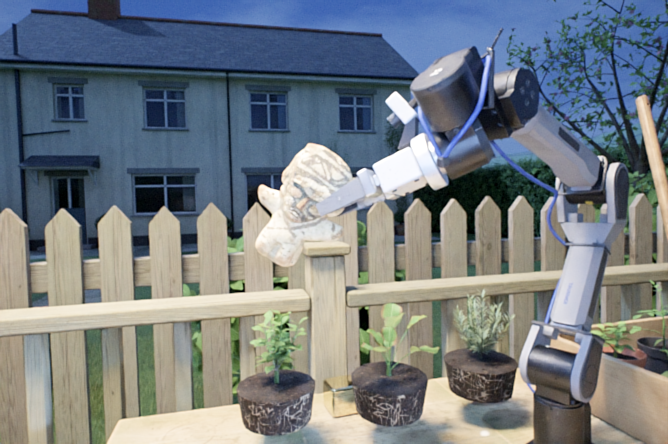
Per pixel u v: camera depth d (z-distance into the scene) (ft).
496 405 2.508
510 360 2.310
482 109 1.491
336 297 2.943
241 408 2.004
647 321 2.916
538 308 3.502
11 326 2.486
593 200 2.118
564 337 2.735
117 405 2.707
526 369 2.007
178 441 2.208
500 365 2.247
